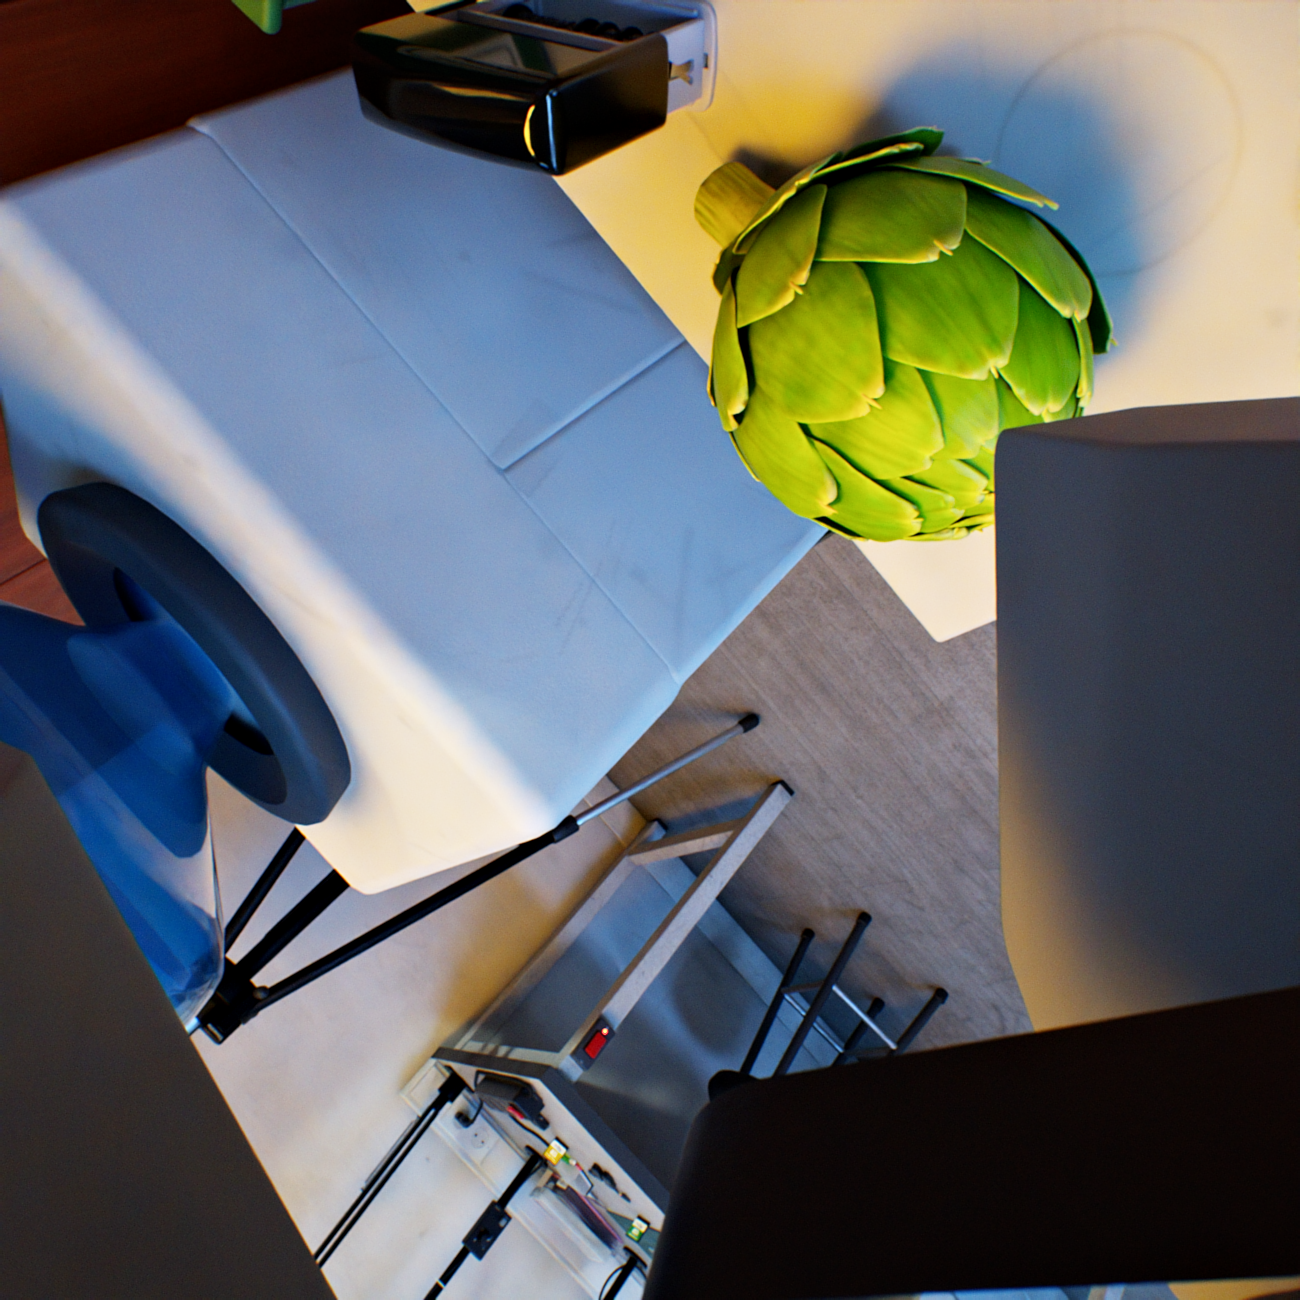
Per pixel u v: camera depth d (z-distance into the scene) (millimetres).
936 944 1980
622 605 429
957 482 224
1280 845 56
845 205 220
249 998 1414
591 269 482
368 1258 1876
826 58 270
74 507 414
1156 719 62
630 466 455
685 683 1972
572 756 394
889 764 1728
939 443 216
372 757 438
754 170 304
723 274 260
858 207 217
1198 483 53
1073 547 68
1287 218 228
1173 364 263
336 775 454
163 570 394
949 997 2071
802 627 1652
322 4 531
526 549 414
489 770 379
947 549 346
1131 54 228
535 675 397
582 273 478
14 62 421
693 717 2029
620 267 492
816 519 265
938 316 208
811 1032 2484
